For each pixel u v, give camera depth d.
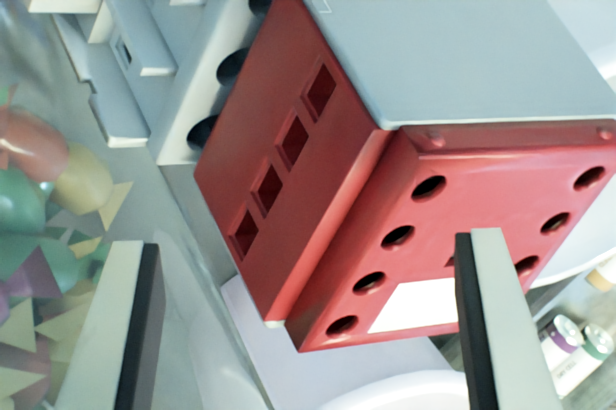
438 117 0.187
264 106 0.205
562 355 0.518
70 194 0.301
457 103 0.191
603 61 0.295
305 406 0.378
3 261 0.274
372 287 0.203
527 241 0.211
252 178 0.209
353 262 0.195
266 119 0.205
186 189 0.613
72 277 0.287
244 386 0.393
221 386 0.401
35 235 0.284
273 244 0.205
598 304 0.536
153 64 0.217
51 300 0.286
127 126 0.227
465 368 0.159
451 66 0.197
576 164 0.199
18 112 0.287
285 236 0.202
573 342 0.515
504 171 0.192
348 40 0.191
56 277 0.282
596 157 0.200
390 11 0.201
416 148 0.182
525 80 0.202
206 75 0.213
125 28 0.221
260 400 0.387
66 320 0.282
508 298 0.157
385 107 0.184
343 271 0.197
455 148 0.185
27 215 0.282
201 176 0.222
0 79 0.571
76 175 0.300
